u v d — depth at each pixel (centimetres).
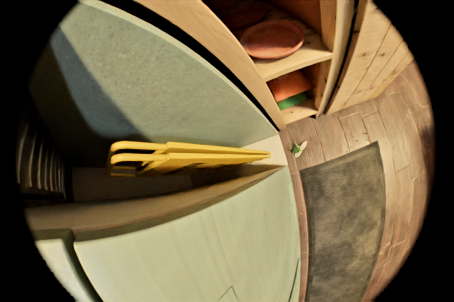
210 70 14.1
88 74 6.1
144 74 11.0
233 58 16.6
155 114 20.0
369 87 20.5
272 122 69.7
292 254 28.1
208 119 27.9
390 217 19.3
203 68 13.4
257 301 7.2
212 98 20.5
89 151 21.4
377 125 31.9
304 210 56.0
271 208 16.5
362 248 26.6
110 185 39.3
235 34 27.0
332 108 39.1
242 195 10.7
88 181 30.0
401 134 19.5
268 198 16.5
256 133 46.7
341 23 6.0
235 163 44.2
